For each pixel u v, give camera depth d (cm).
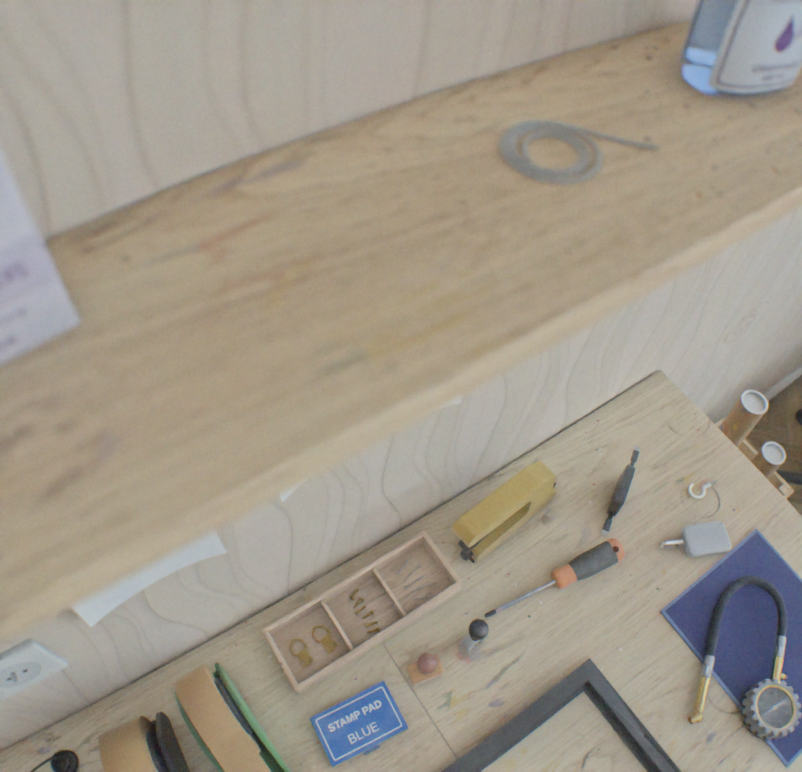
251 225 32.3
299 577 82.6
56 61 26.2
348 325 28.7
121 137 30.7
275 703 76.0
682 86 41.2
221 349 27.9
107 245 31.5
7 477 24.1
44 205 30.7
